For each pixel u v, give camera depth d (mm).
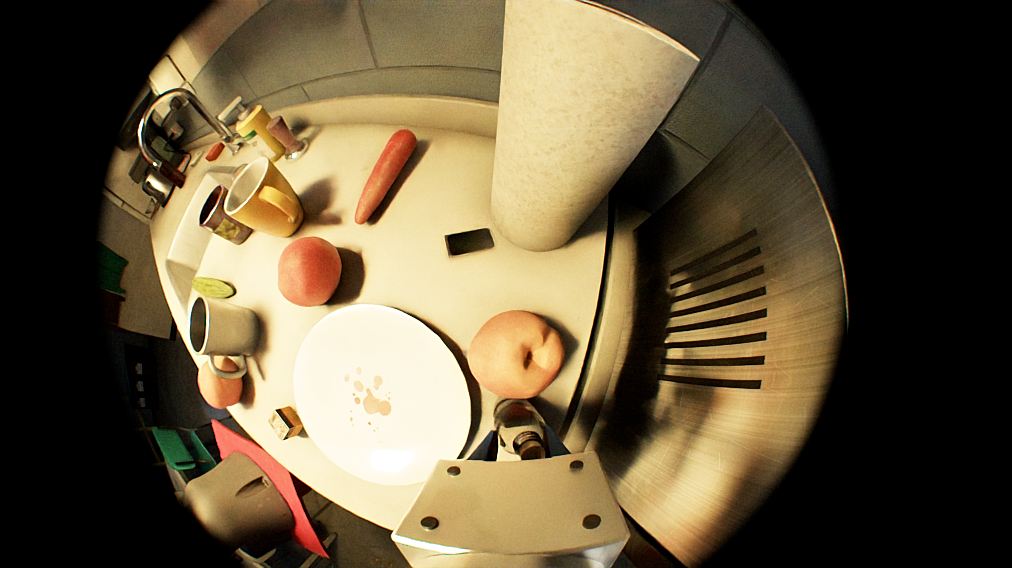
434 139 311
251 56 154
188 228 359
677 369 135
